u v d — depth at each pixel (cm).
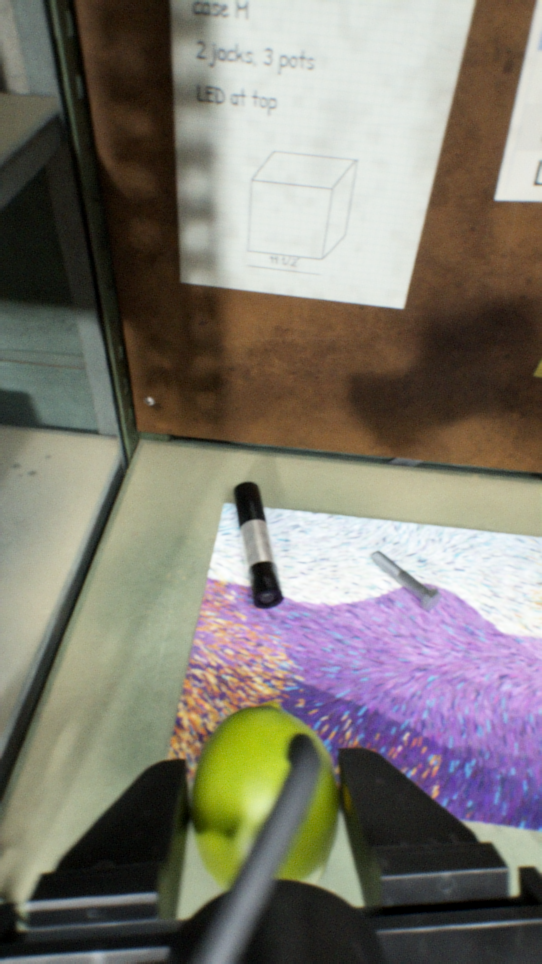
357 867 21.7
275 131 49.3
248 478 70.1
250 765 23.6
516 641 56.6
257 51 45.8
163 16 45.1
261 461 72.0
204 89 47.9
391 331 60.0
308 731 25.9
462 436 67.4
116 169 52.8
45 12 43.4
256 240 55.4
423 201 51.5
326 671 54.2
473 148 48.5
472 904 17.3
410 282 56.4
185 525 65.4
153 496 68.0
